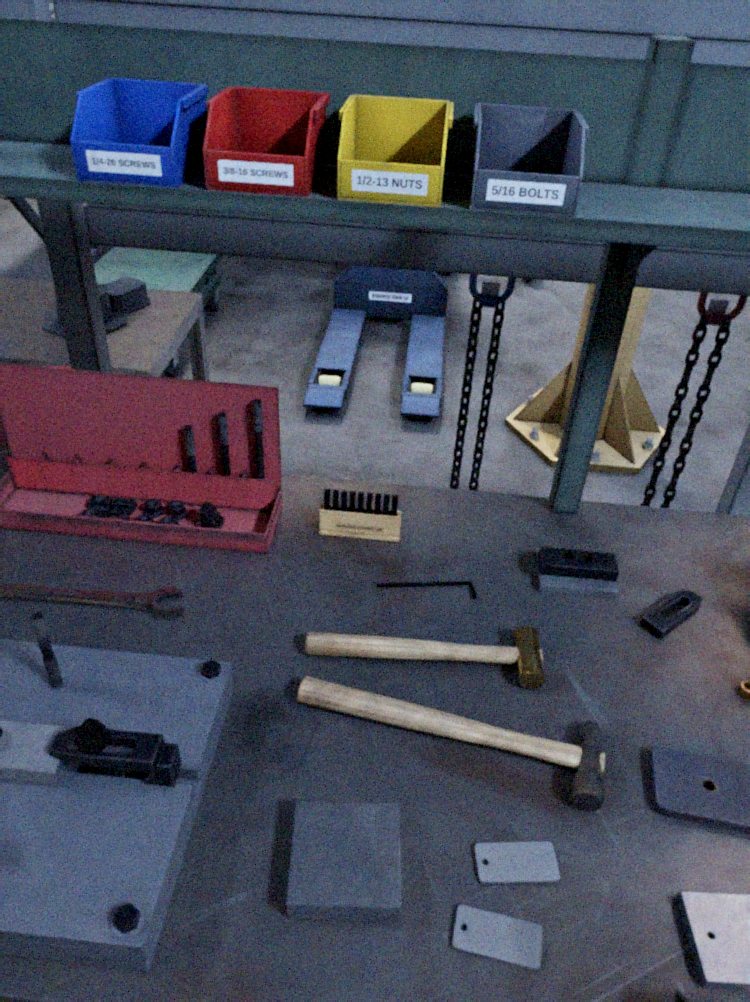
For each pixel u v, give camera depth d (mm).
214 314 3849
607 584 1045
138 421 1100
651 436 3069
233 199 791
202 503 1108
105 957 646
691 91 842
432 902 712
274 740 842
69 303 1252
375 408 3194
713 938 689
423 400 3113
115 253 3645
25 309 2085
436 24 1023
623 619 1012
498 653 925
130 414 1094
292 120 878
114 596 992
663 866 749
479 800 796
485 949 677
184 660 866
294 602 1010
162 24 1052
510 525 1158
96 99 834
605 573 1043
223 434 1084
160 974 654
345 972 661
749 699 915
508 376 3470
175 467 1142
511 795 802
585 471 1139
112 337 1976
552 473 2877
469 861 744
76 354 1306
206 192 789
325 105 836
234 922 690
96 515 1101
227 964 662
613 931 698
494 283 1316
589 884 732
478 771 823
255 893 711
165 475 1129
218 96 818
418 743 847
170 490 1144
